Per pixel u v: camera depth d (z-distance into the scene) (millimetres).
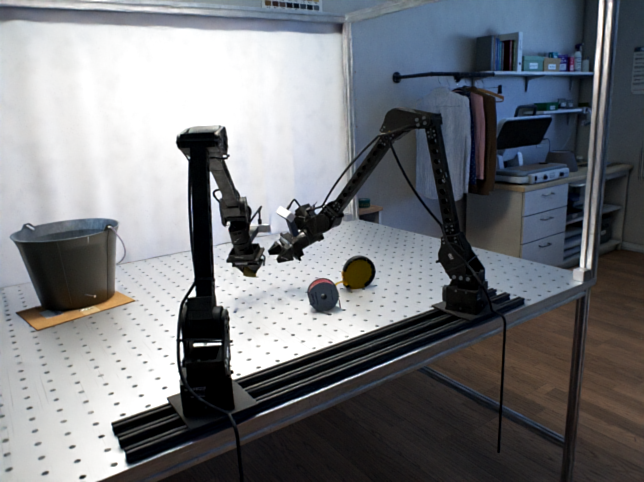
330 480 2024
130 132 2017
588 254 1652
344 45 2480
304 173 2511
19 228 1858
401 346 1225
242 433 994
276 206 2458
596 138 1573
